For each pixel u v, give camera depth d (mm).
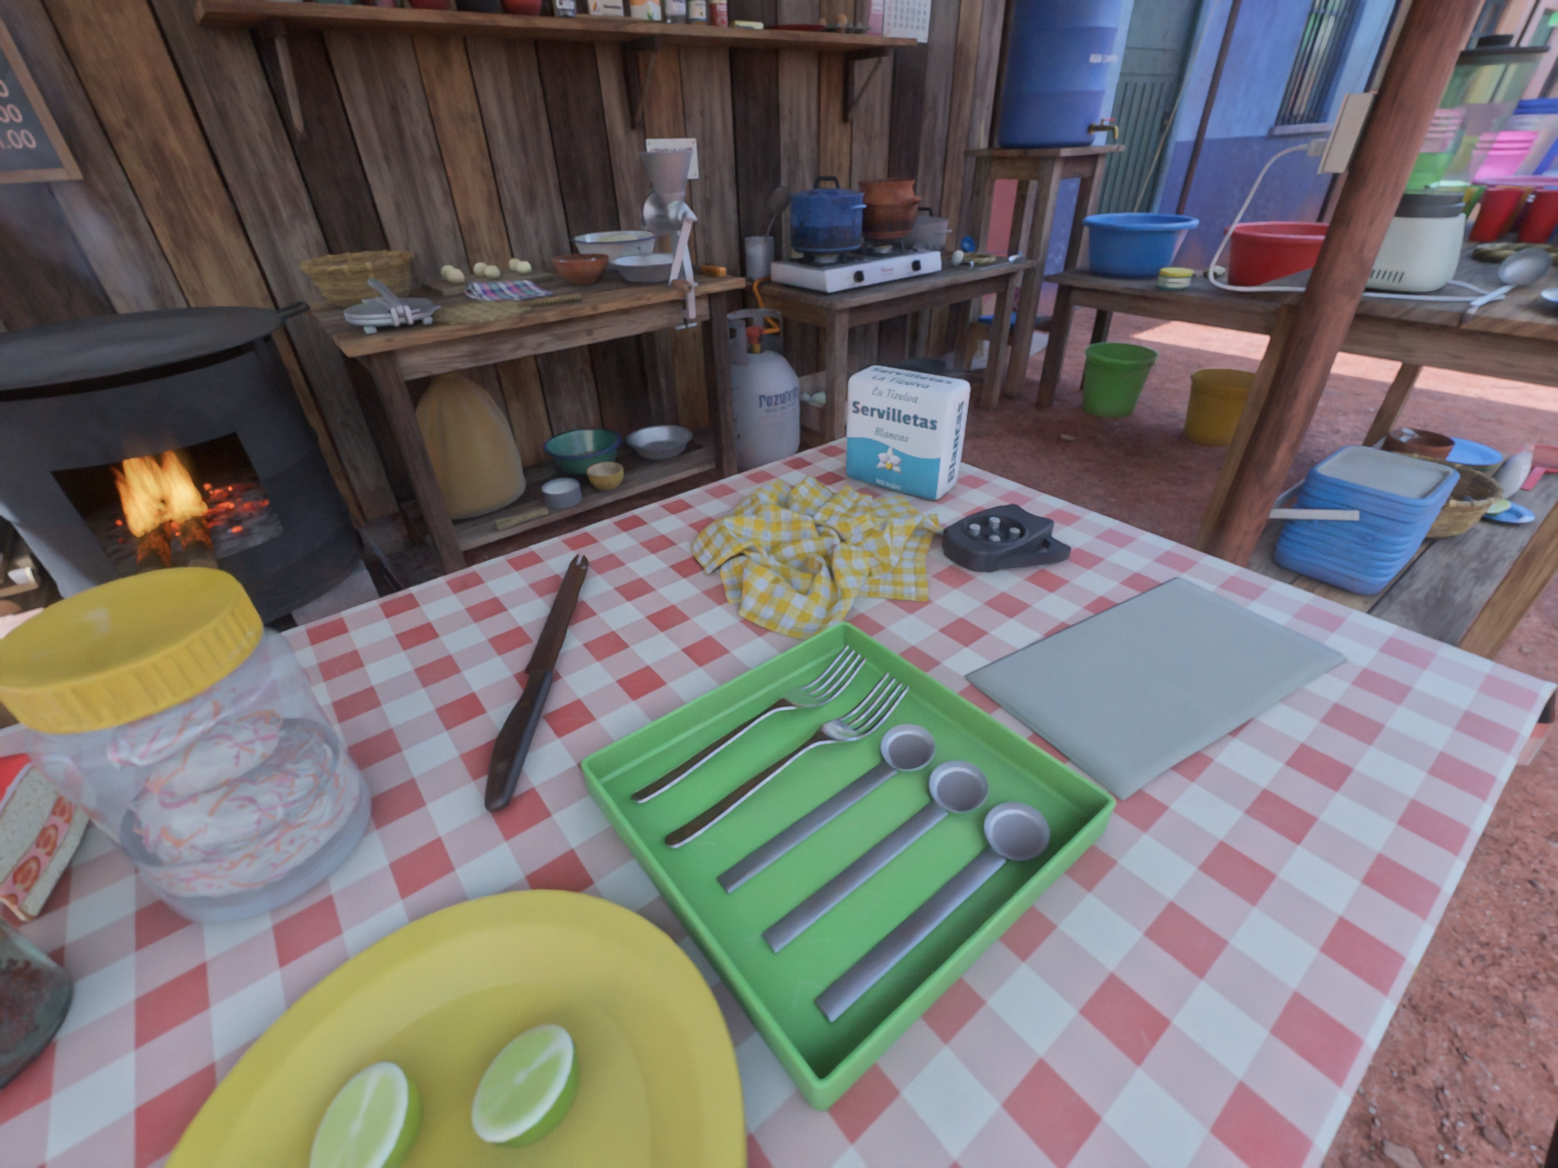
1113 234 2637
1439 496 1454
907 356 3567
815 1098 286
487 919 351
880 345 3409
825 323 2392
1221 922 358
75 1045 326
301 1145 286
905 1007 302
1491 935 1084
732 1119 276
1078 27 2497
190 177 1685
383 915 376
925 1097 298
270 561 1534
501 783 433
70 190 1575
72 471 1618
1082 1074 304
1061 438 2818
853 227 2308
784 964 343
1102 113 4040
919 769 444
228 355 1709
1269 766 443
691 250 2576
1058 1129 287
